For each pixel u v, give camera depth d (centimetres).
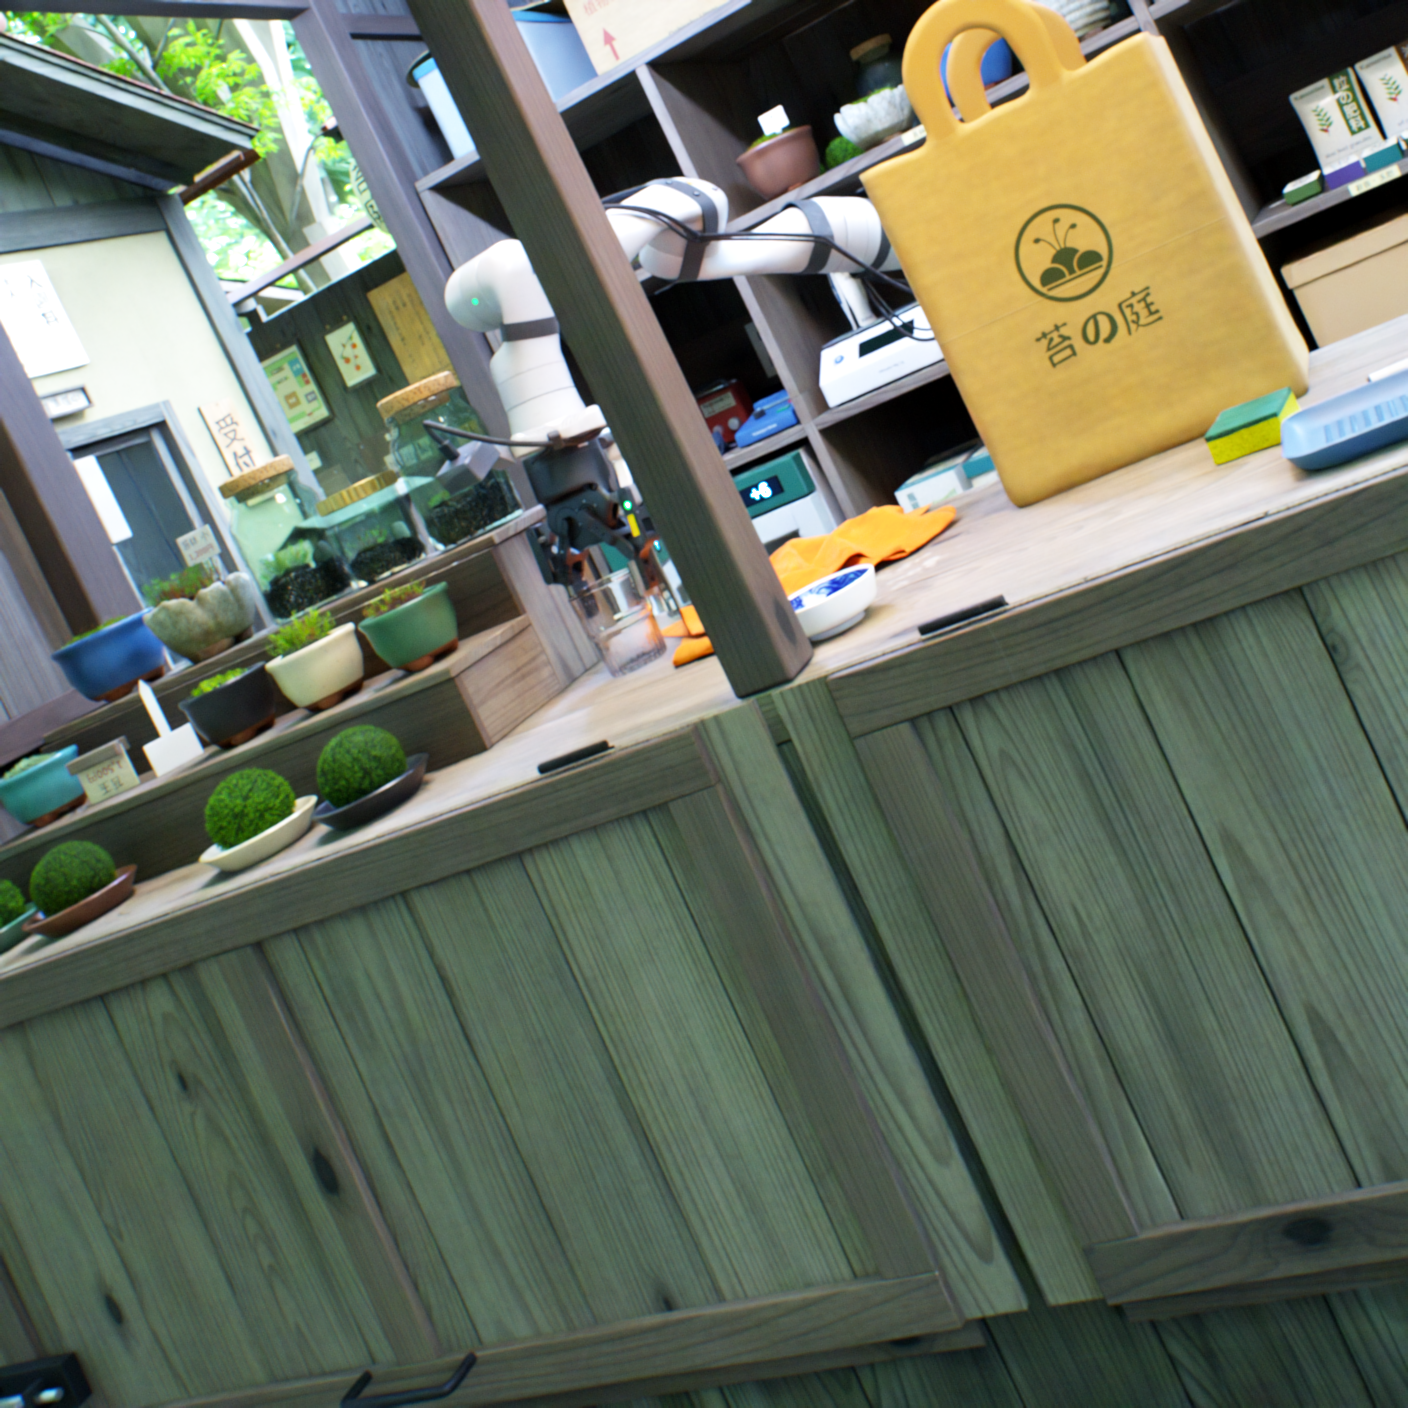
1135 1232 101.1
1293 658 92.5
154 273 404.2
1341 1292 101.0
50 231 377.5
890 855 104.3
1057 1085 101.4
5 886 152.2
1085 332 125.2
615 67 265.3
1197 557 92.4
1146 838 97.7
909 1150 107.5
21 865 157.4
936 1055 105.6
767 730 106.7
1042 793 99.7
